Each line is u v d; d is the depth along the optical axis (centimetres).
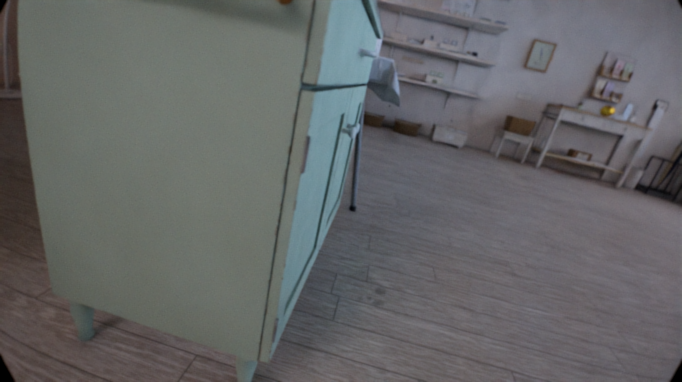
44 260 79.6
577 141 413.2
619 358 91.5
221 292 49.1
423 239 139.5
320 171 59.9
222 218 44.5
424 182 224.6
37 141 45.5
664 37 358.1
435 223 159.3
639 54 369.3
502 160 395.1
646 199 363.5
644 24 358.1
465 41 395.9
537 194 265.5
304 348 72.8
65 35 39.3
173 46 37.5
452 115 428.6
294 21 34.4
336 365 70.4
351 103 75.2
